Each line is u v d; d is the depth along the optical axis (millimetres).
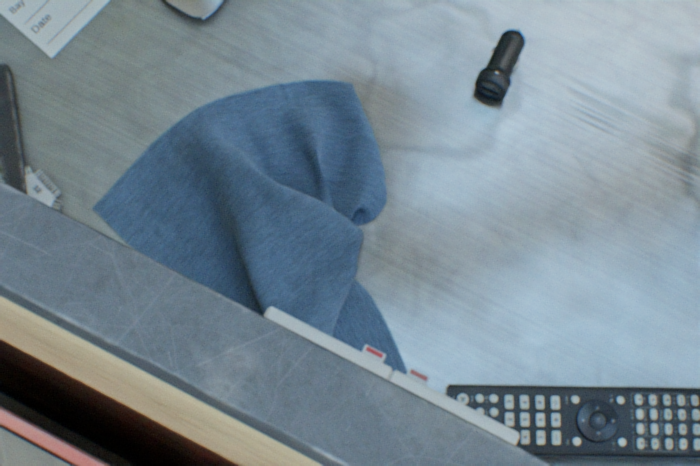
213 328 543
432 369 964
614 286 978
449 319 973
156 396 789
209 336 543
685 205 992
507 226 989
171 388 702
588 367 963
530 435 930
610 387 940
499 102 1013
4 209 556
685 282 978
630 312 973
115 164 1004
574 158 1001
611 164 1000
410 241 987
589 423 932
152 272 549
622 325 971
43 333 777
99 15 1033
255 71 1021
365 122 998
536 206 993
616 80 1016
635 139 1005
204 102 1015
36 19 1031
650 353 965
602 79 1016
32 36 1028
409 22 1029
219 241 986
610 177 998
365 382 537
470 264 983
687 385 960
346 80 1018
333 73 1020
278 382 538
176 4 1023
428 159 1002
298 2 1034
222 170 976
